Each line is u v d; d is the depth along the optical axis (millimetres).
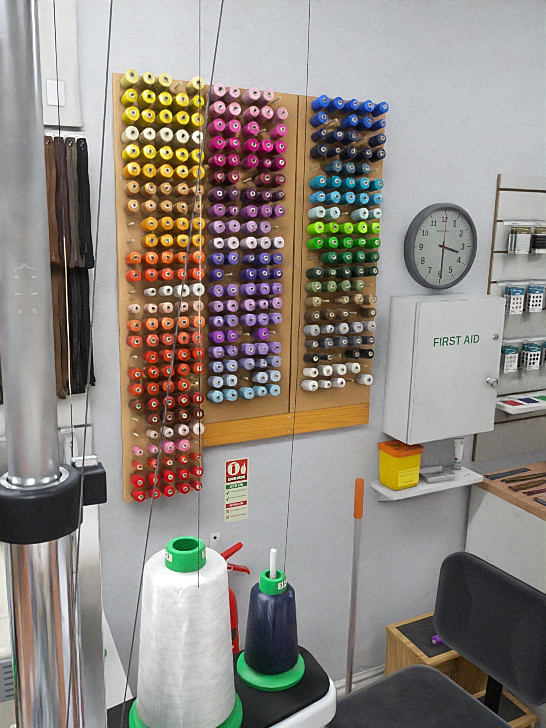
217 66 1777
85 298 1693
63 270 1657
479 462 2532
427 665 2219
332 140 1909
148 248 1753
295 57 1872
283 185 1914
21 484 208
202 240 1756
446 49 2093
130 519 1927
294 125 1892
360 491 2102
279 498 2148
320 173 1960
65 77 1599
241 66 1807
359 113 1952
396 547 2425
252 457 2071
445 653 2271
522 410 2355
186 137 1682
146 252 1753
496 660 1838
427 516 2465
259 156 1863
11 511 202
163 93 1638
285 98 1863
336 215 1942
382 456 2248
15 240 192
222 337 1856
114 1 1631
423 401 2142
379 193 2066
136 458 1856
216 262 1805
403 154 2099
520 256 2389
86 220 1625
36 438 205
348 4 1912
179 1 1700
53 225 1588
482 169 2254
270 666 485
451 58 2108
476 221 2288
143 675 429
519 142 2304
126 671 2021
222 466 2029
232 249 1882
